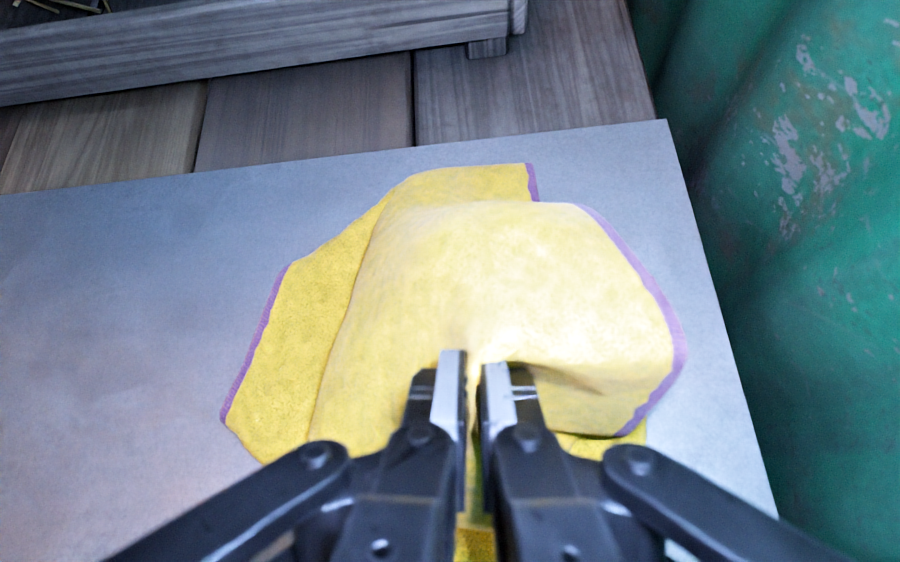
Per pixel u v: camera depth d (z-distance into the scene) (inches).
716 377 8.01
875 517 5.96
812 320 6.87
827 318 6.58
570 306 5.18
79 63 10.53
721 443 7.63
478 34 10.25
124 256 10.54
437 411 4.01
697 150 10.56
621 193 9.53
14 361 9.90
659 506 2.88
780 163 7.58
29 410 9.43
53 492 8.75
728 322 9.33
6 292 10.59
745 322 8.62
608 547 2.38
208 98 12.11
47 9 12.15
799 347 7.33
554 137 10.24
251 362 9.10
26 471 8.97
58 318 10.16
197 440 8.76
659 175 9.57
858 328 6.14
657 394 5.68
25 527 8.57
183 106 12.11
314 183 10.61
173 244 10.49
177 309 9.86
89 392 9.41
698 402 7.90
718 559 2.60
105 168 11.66
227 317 9.64
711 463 7.54
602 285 5.46
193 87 12.32
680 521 2.77
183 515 2.93
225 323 9.59
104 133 12.12
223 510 2.96
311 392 8.51
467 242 6.27
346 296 9.30
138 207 11.01
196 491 8.42
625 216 9.33
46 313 10.24
